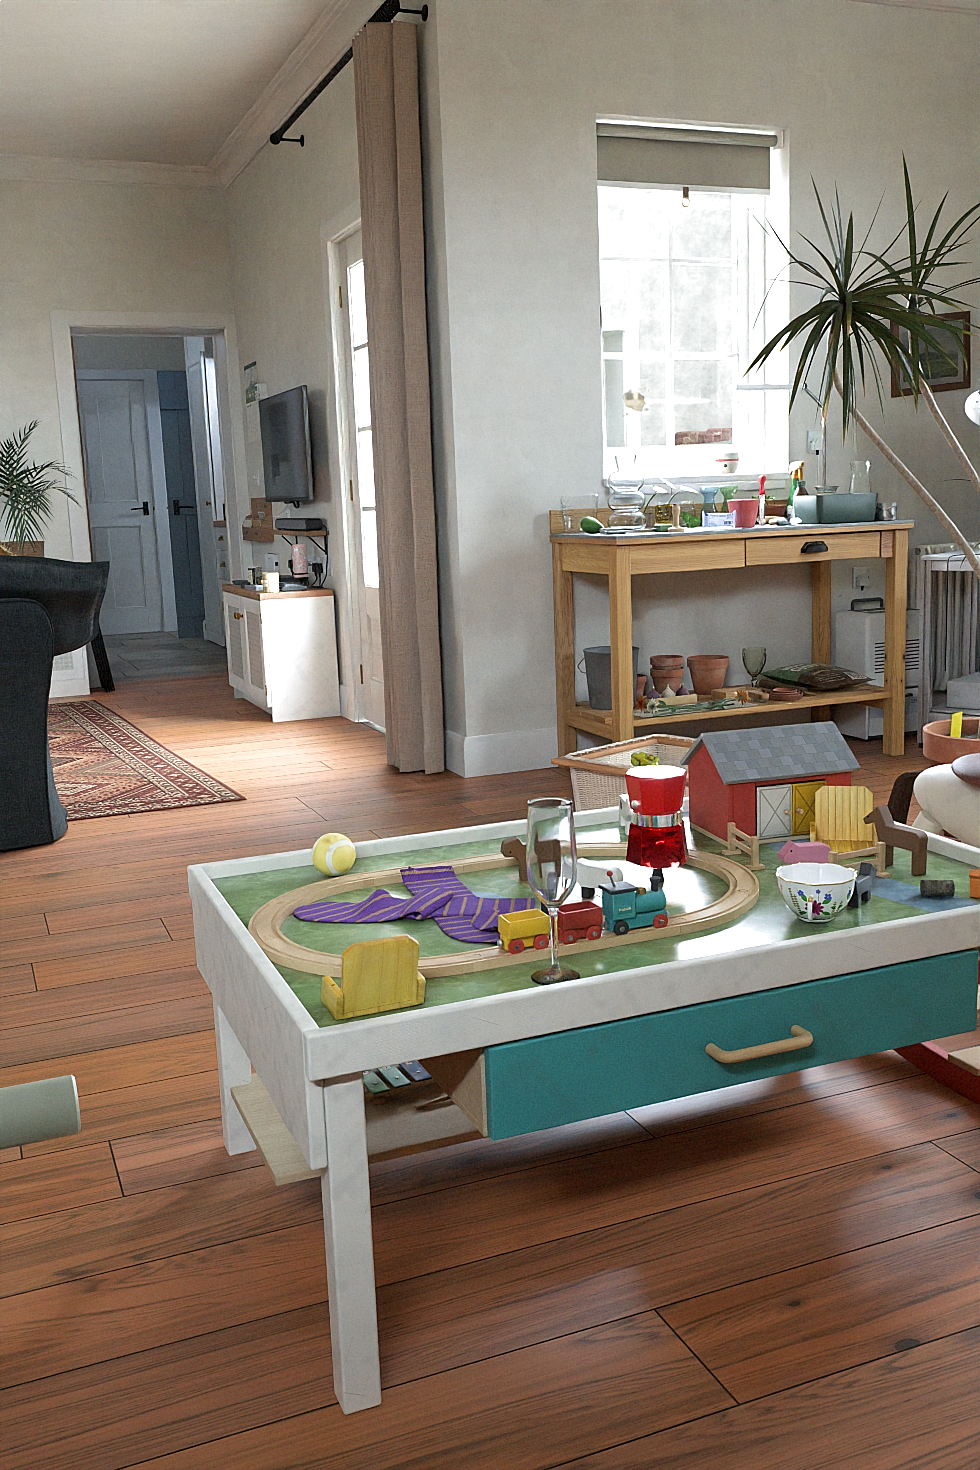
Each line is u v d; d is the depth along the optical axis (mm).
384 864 2096
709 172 4919
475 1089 1509
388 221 4561
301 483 6183
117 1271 1788
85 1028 2625
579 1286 1712
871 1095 2209
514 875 2007
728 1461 1398
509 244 4589
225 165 7201
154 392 10567
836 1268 1730
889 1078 2269
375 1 4833
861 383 5212
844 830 2103
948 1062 2216
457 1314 1664
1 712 3898
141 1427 1485
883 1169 1972
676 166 4865
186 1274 1774
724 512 5022
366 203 4658
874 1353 1561
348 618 6022
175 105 6222
